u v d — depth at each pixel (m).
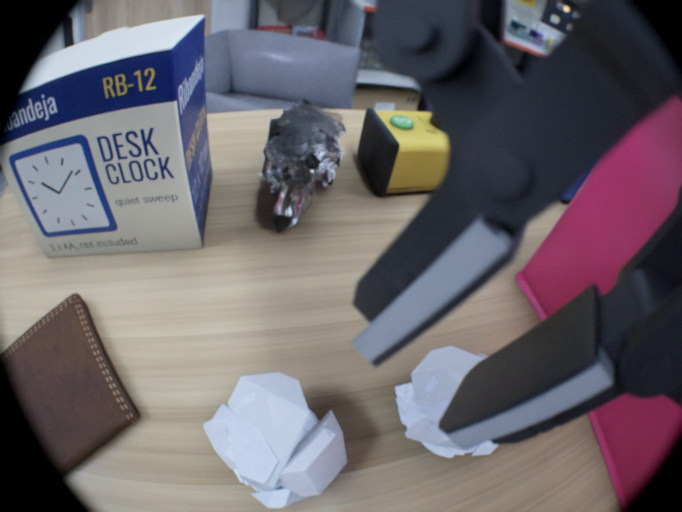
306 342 0.196
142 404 0.147
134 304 0.185
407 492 0.145
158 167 0.165
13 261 0.170
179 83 0.139
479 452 0.150
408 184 0.283
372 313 0.061
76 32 1.124
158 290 0.196
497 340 0.217
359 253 0.246
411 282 0.054
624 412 0.151
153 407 0.148
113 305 0.180
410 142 0.253
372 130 0.272
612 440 0.156
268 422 0.133
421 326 0.051
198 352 0.177
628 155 0.139
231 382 0.170
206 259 0.219
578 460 0.159
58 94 0.105
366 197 0.286
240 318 0.197
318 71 1.189
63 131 0.123
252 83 1.236
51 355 0.135
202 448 0.142
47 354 0.134
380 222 0.270
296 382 0.149
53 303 0.165
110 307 0.179
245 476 0.116
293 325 0.201
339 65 1.180
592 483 0.146
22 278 0.166
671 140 0.107
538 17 1.815
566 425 0.178
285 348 0.191
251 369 0.178
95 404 0.129
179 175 0.173
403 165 0.264
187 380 0.165
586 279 0.185
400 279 0.055
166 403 0.152
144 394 0.151
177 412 0.151
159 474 0.124
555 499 0.141
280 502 0.119
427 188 0.295
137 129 0.142
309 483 0.123
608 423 0.163
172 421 0.147
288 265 0.229
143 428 0.138
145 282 0.197
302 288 0.219
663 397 0.121
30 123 0.106
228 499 0.127
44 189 0.143
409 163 0.265
